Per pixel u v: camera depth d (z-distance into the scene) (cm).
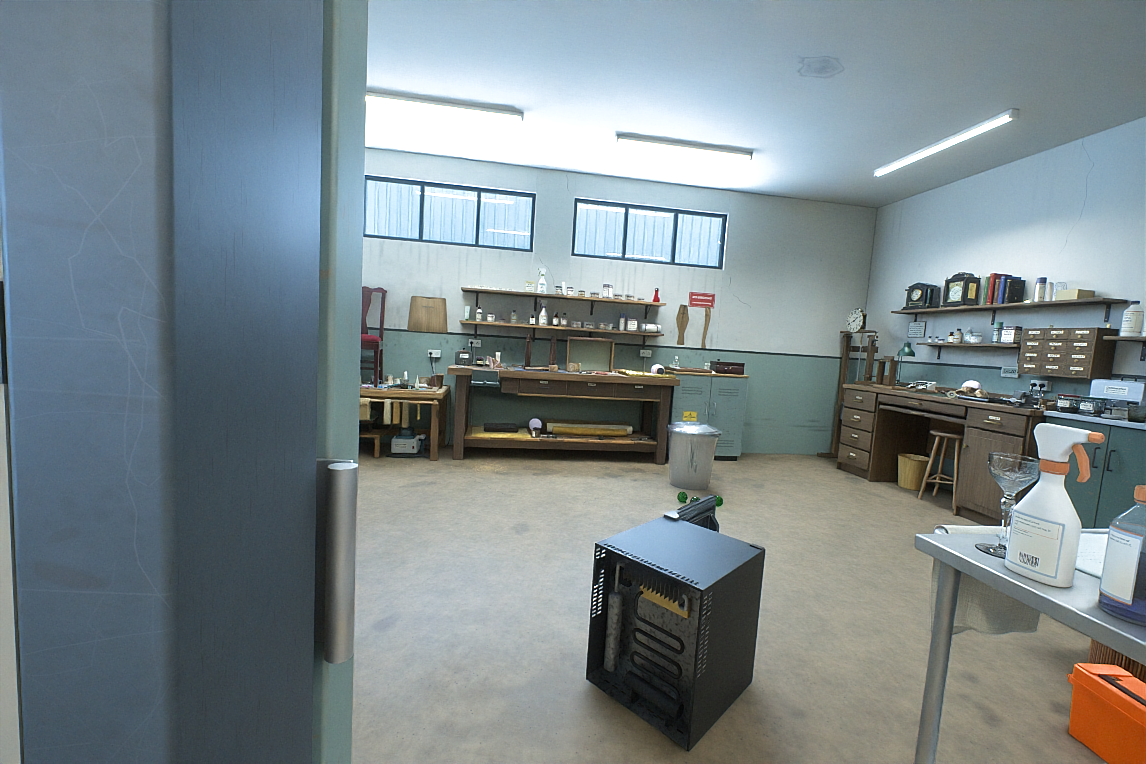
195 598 13.9
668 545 163.7
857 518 356.1
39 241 11.6
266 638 18.5
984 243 429.0
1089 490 298.5
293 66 18.4
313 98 20.4
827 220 547.7
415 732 141.8
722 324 541.0
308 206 20.4
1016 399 331.5
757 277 541.8
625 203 513.8
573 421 511.9
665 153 437.4
